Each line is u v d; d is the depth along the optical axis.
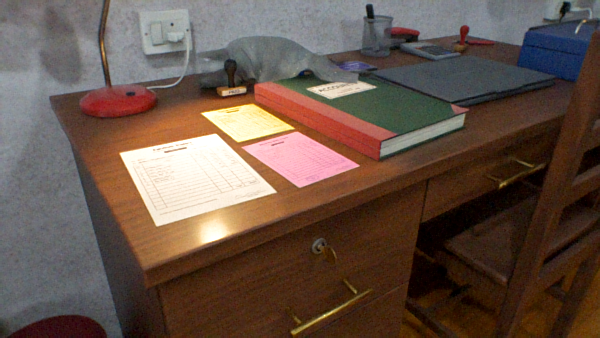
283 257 0.536
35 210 0.936
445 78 0.912
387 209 0.623
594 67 0.620
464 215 1.030
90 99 0.757
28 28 0.796
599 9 1.988
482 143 0.675
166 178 0.558
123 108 0.746
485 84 0.876
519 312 0.847
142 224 0.469
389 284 0.717
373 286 0.689
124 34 0.894
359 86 0.822
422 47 1.206
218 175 0.567
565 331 1.168
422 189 0.655
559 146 0.691
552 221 0.740
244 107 0.801
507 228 0.985
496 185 0.713
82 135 0.678
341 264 0.614
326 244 0.570
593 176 0.792
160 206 0.499
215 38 1.011
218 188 0.537
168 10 0.895
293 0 1.087
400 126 0.645
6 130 0.843
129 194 0.523
